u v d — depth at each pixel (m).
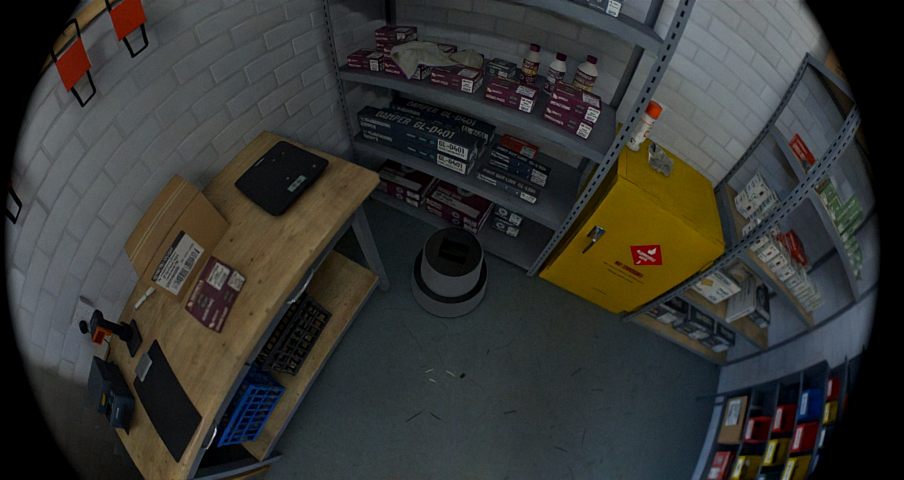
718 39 0.426
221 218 0.640
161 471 0.264
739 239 0.656
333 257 1.369
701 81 0.617
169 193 0.525
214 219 0.614
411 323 1.464
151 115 0.429
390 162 1.750
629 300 1.270
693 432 1.026
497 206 1.506
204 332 0.520
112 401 0.258
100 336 0.285
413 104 1.442
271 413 0.948
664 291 1.062
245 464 0.706
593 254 1.165
